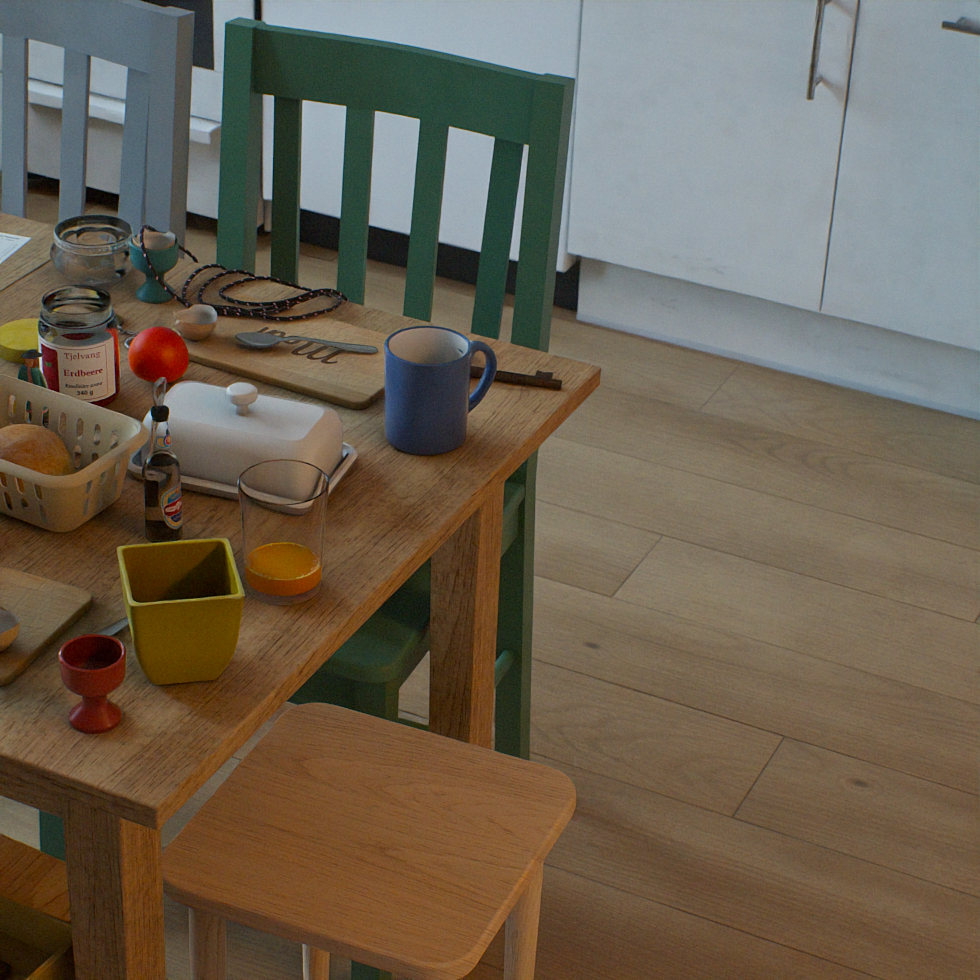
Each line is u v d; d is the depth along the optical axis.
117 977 1.913
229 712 1.821
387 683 2.415
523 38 3.868
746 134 3.760
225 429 2.083
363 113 2.661
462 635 2.430
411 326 2.402
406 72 2.619
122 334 2.360
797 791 2.998
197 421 2.092
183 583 1.876
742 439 3.783
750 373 3.981
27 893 2.077
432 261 2.694
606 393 3.898
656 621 3.319
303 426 2.092
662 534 3.522
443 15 3.915
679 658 3.243
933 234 3.695
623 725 3.104
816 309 3.843
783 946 2.744
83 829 1.851
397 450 2.182
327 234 4.319
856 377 3.940
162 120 2.721
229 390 2.096
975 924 2.792
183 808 2.915
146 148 2.779
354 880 2.126
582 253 3.990
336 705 2.356
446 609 2.424
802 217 3.781
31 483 2.001
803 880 2.848
